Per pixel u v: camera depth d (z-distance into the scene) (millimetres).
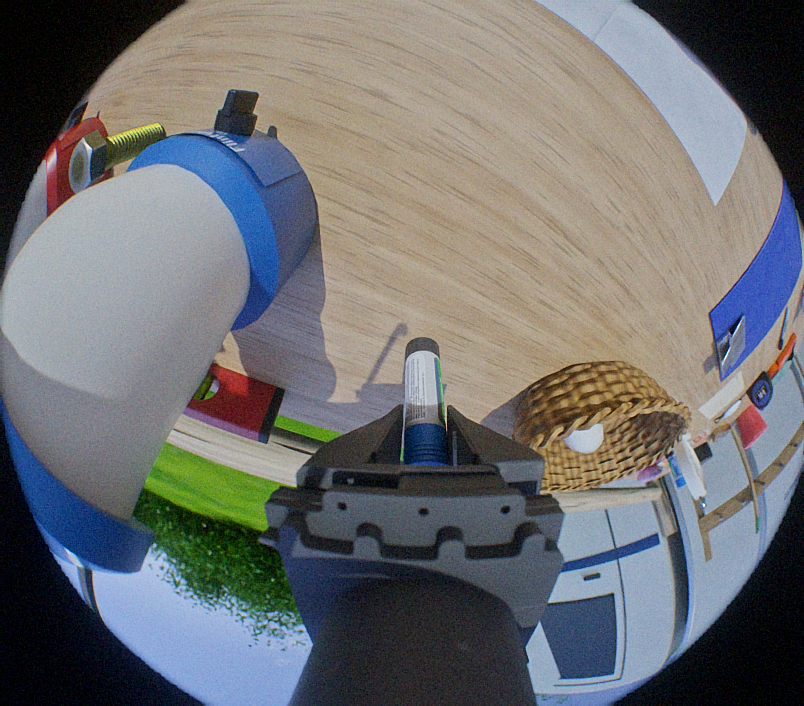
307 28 61
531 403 216
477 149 107
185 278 53
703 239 118
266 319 182
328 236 140
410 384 166
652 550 912
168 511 7995
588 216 125
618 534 1177
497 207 127
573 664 754
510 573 50
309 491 68
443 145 107
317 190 122
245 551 7264
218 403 197
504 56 73
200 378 68
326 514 58
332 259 150
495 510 56
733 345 174
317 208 128
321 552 53
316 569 53
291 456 366
